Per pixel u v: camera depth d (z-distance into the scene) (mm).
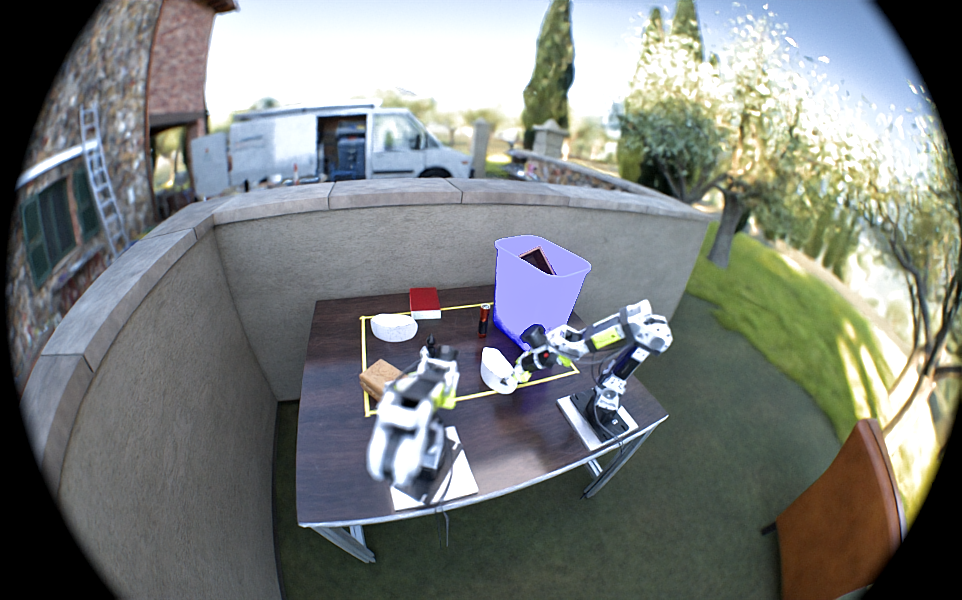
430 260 1535
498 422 885
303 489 573
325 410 815
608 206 1774
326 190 1243
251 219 1048
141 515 188
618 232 1959
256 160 4181
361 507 578
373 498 608
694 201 4420
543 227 1698
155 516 241
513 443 821
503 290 1188
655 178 5748
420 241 1458
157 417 436
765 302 3597
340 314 1251
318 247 1259
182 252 692
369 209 1274
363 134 5385
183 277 719
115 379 289
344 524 543
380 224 1332
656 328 684
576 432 863
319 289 1364
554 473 755
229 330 1092
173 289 647
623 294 2357
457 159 5843
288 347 1443
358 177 5345
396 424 444
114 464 181
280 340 1401
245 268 1136
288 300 1317
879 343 2928
